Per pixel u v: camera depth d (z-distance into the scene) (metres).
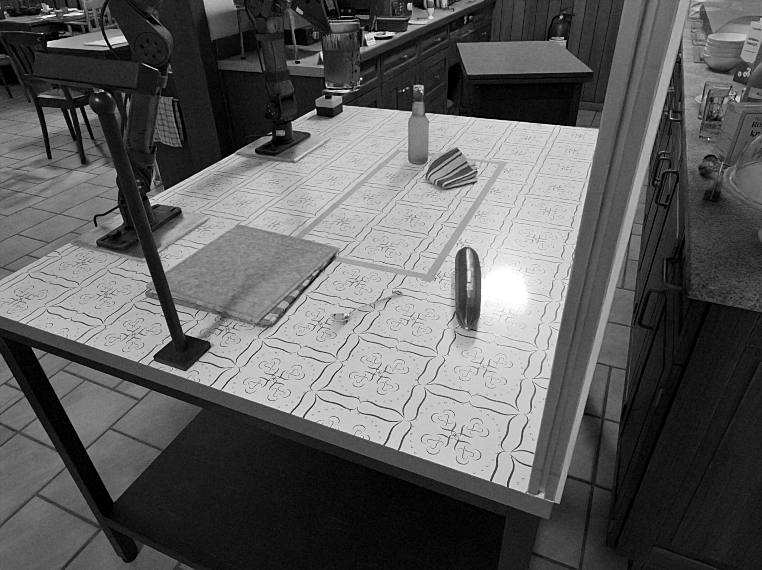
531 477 0.575
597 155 0.372
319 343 0.819
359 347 0.808
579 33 4.409
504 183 1.301
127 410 1.890
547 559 1.402
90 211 3.281
